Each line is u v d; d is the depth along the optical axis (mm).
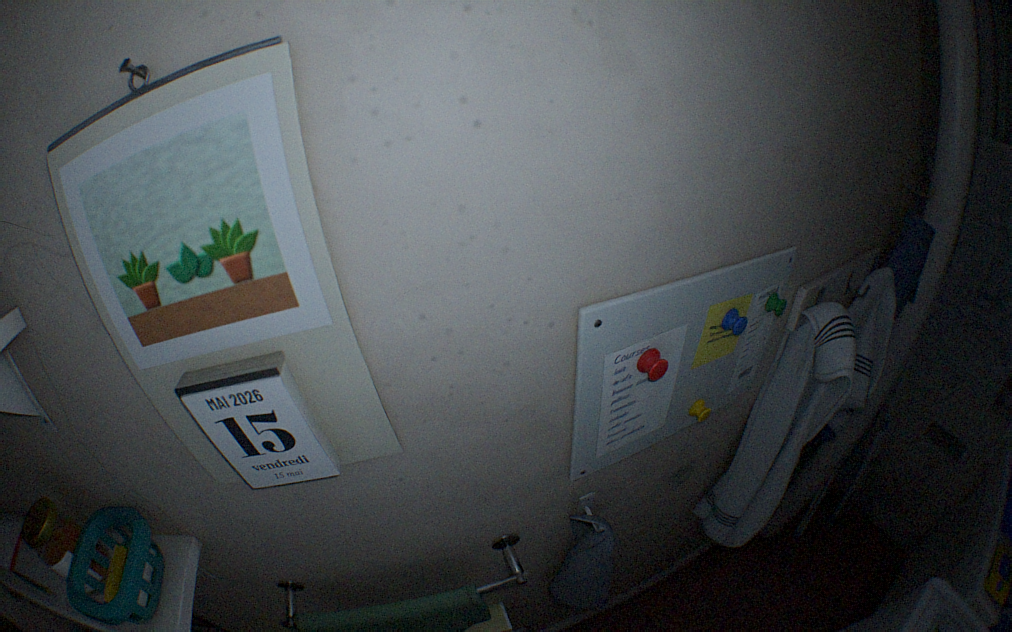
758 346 367
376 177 161
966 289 552
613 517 457
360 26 125
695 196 238
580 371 261
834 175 309
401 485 263
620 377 281
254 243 145
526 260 211
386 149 156
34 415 92
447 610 293
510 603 538
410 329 204
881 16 235
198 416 151
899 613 226
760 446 468
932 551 440
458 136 166
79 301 108
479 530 339
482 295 211
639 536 574
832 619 615
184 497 190
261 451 178
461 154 171
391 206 170
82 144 78
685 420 371
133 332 129
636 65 178
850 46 235
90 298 112
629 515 481
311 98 132
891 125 345
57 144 68
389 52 136
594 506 409
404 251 182
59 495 121
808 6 194
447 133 164
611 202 214
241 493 210
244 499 213
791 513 958
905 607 224
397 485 261
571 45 162
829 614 641
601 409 292
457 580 397
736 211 262
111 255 109
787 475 437
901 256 475
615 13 159
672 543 752
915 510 687
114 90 81
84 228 95
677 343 291
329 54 126
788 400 427
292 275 159
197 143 113
